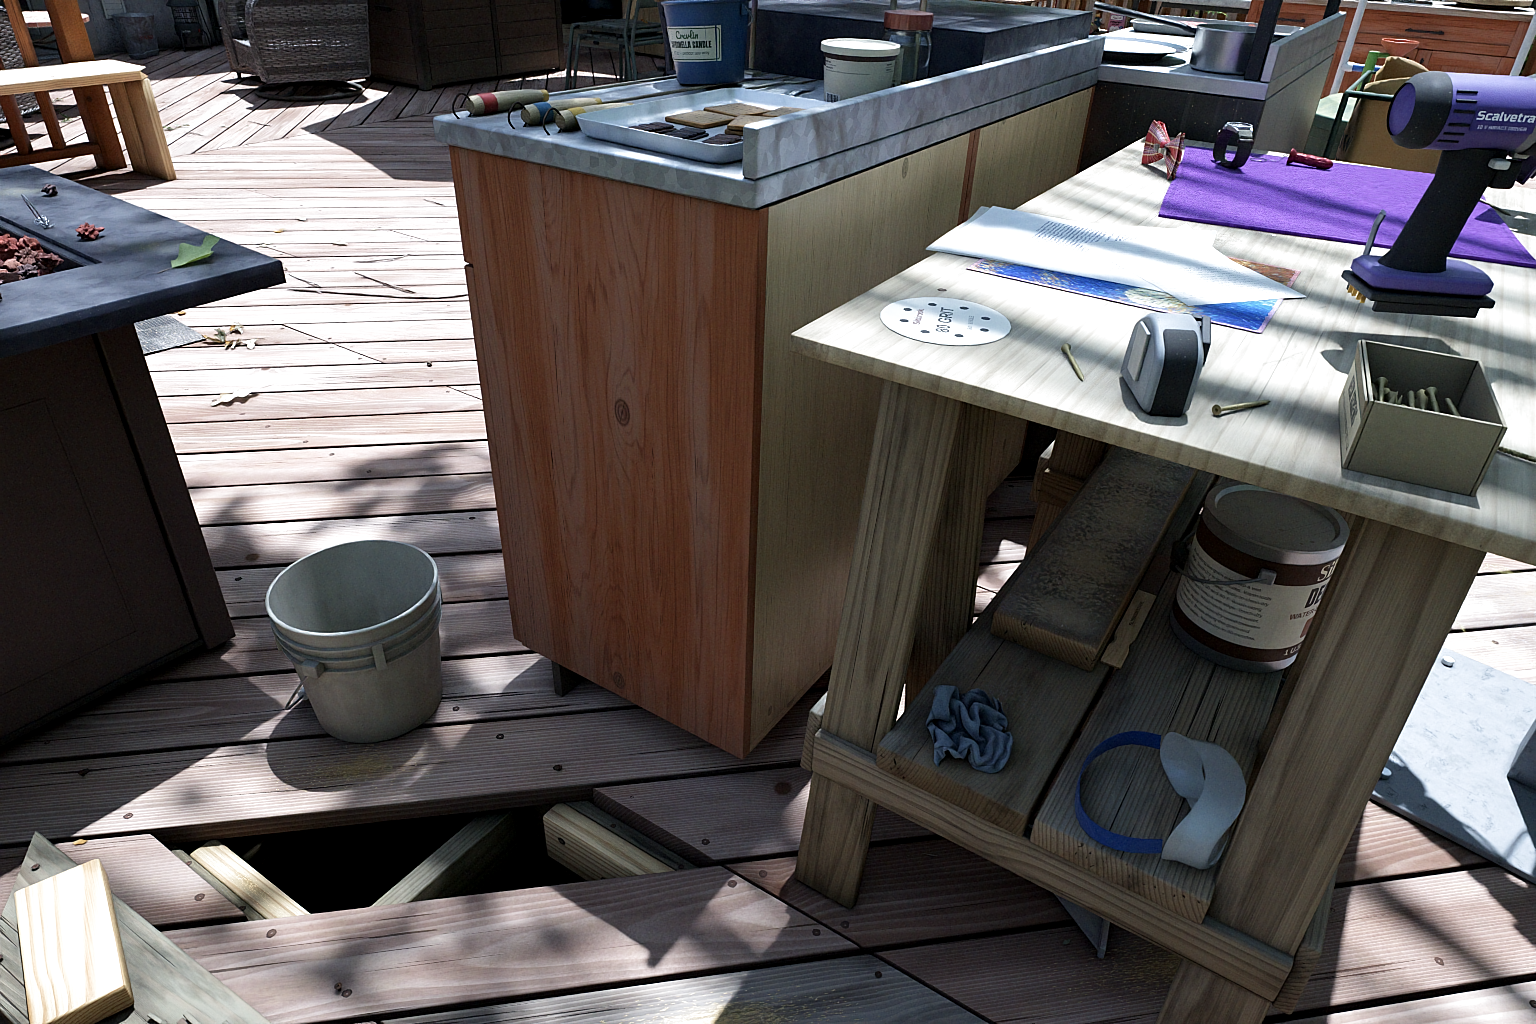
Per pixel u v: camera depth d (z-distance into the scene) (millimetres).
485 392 1365
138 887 1274
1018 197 1620
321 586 1539
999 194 1542
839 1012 1165
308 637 1361
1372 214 1321
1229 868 982
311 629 1538
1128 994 1197
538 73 6969
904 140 1207
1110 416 773
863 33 1449
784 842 1373
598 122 1074
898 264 1309
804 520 1318
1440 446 678
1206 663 1289
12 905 1209
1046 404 788
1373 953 1257
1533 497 688
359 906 1946
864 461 1428
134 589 1517
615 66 7372
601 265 1138
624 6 7813
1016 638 1303
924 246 1362
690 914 1271
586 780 1454
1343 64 3662
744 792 1446
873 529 1093
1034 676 1255
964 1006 1179
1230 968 1005
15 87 3626
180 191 4063
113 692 1575
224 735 1505
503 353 1305
